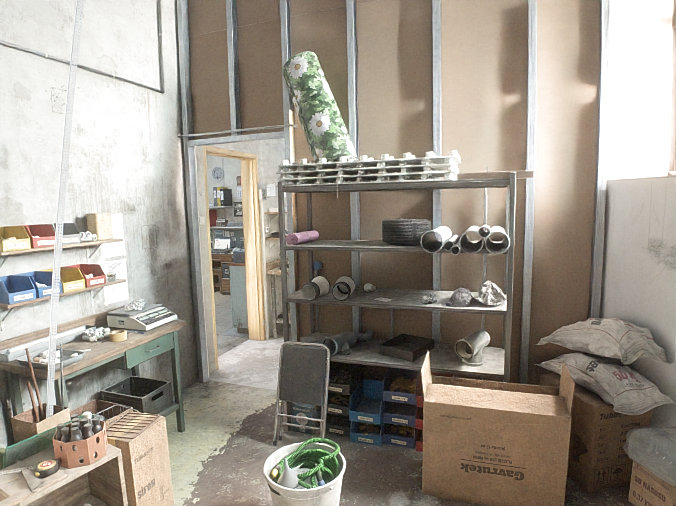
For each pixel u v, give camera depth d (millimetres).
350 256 3292
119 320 2752
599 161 2578
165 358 3491
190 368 3791
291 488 1937
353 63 3020
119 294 3034
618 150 2598
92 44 2752
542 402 2128
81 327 2670
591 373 2281
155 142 3330
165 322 2855
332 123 2849
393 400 2737
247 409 3334
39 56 2416
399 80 3000
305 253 3418
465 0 2785
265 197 4830
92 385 2827
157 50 3310
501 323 2973
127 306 2856
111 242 2693
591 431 2213
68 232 2504
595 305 2687
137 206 3177
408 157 2557
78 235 2465
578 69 2615
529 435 2075
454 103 2895
